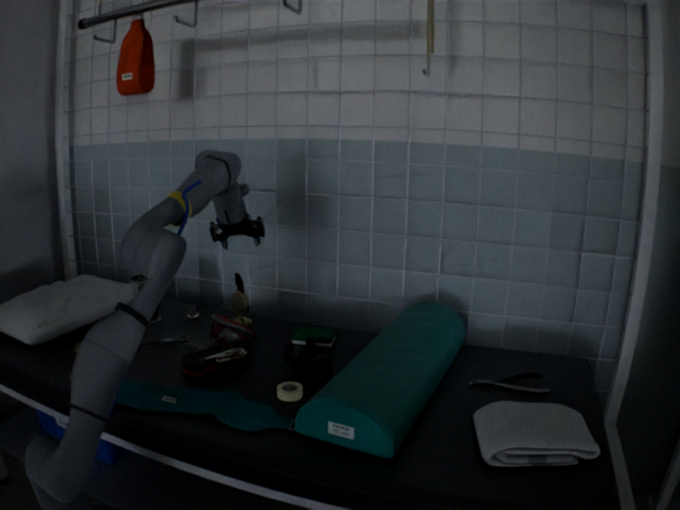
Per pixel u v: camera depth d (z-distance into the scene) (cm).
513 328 145.4
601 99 122.4
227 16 150.8
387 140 144.7
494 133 134.6
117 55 167.7
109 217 185.0
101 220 186.8
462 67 132.9
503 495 74.4
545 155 131.4
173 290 182.1
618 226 128.8
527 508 71.1
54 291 139.3
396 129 143.1
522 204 136.6
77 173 186.2
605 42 117.9
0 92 154.1
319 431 89.3
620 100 120.5
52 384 103.0
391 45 137.6
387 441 83.6
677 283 125.9
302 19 143.6
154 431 91.9
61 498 65.1
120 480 121.1
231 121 158.9
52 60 176.6
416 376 101.5
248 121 157.0
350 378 95.2
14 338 125.0
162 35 159.8
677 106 114.9
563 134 128.3
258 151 158.3
